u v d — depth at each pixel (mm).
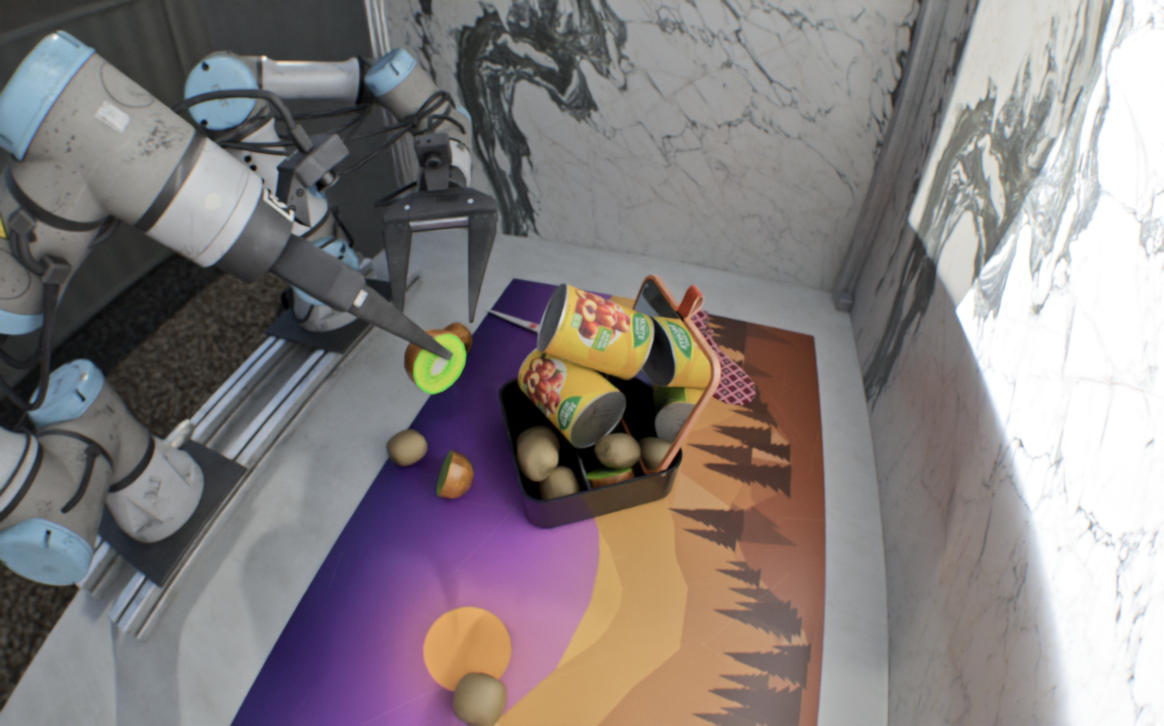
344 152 262
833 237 789
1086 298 241
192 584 436
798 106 660
